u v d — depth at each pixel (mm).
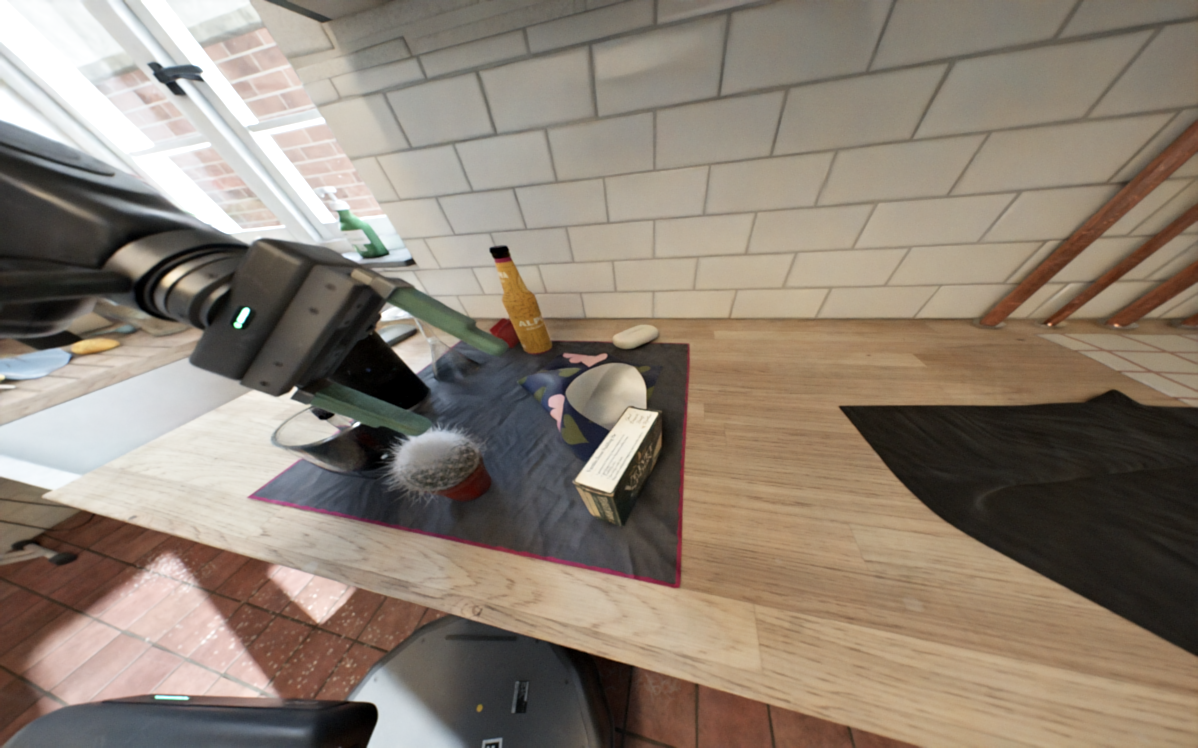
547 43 351
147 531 1228
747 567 228
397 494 315
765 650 188
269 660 831
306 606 937
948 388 371
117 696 798
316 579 1003
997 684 167
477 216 533
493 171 470
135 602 997
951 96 324
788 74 334
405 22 365
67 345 882
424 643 658
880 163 376
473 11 348
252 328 159
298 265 147
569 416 299
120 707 244
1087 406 316
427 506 299
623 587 225
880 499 262
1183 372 354
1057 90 308
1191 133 295
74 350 780
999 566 213
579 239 530
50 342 859
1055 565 210
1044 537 225
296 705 247
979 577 209
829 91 338
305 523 298
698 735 649
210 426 457
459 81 393
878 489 270
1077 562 210
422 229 575
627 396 403
